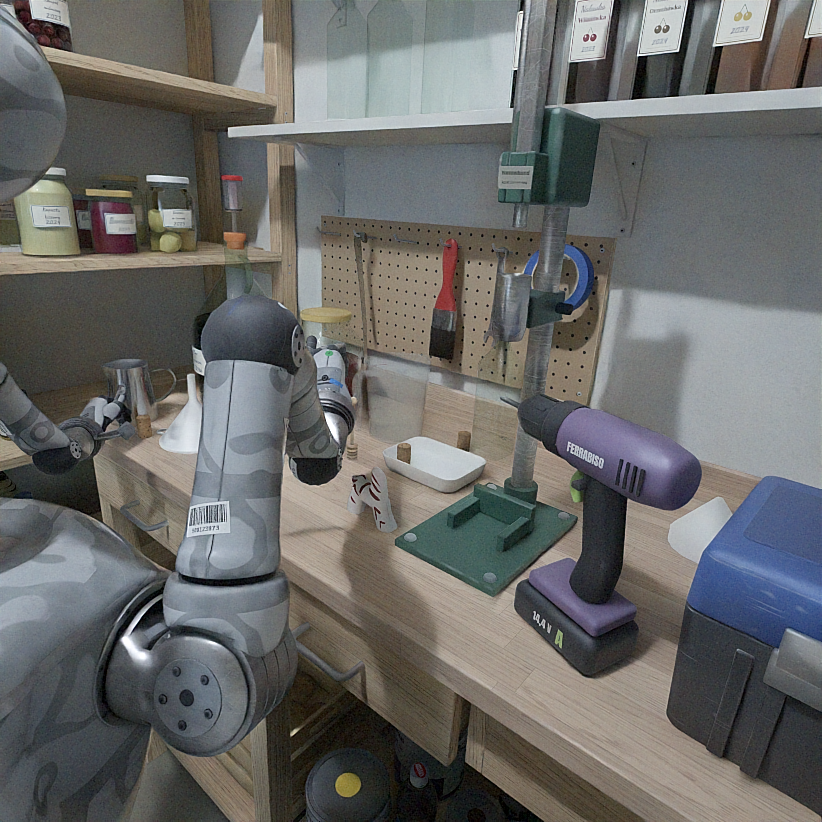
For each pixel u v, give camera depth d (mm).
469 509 769
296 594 715
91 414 874
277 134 1047
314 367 473
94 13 1238
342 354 751
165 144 1423
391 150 1133
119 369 1013
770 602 407
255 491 376
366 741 1259
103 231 1078
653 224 855
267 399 388
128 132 1351
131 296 1455
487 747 583
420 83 1055
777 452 819
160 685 352
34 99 311
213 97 1167
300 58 1232
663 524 812
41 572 354
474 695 533
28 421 707
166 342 1559
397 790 1158
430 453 987
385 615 603
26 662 310
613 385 953
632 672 545
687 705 472
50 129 325
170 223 1159
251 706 348
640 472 450
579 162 624
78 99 1256
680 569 710
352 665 671
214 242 1537
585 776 470
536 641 578
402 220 1157
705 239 815
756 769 437
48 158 334
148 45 1336
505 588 657
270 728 907
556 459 1006
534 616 583
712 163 788
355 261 1246
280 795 975
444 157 1059
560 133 582
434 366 1192
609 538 515
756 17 613
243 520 368
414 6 1026
